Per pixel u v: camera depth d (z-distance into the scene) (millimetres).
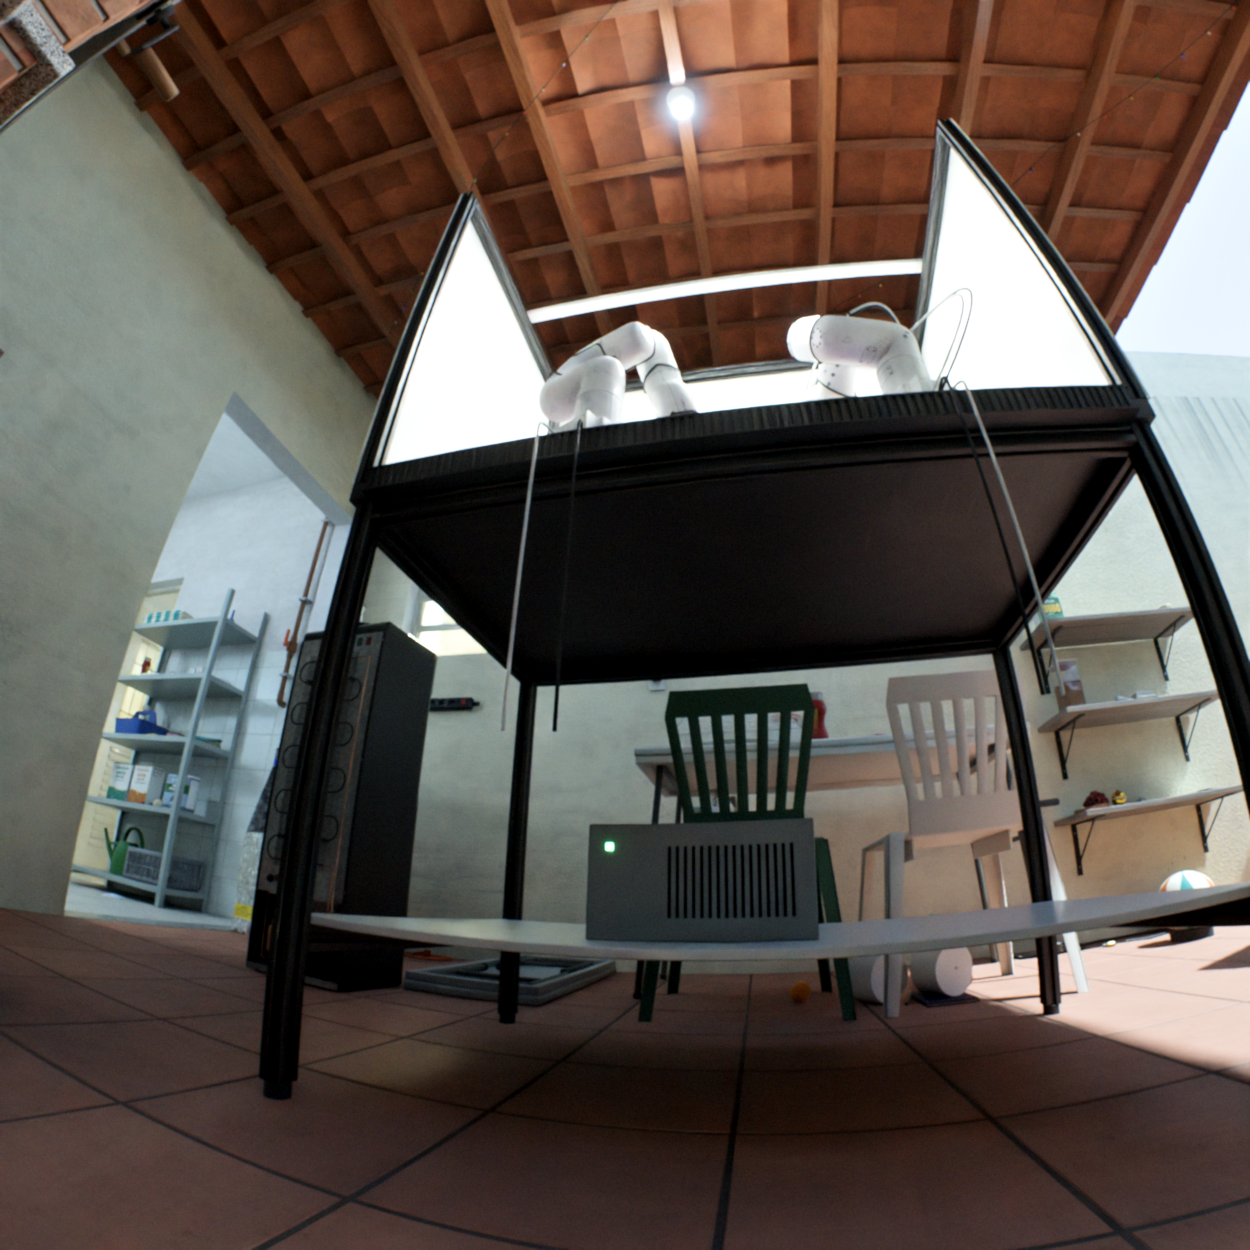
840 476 834
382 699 1637
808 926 662
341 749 1563
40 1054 455
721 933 680
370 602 3295
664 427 781
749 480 797
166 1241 242
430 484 847
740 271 2725
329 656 791
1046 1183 349
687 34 1703
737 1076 810
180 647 3438
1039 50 1544
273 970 612
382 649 1665
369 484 863
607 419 900
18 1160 261
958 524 921
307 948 650
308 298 2823
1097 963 1395
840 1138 532
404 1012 1164
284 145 2002
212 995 978
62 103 1319
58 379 1527
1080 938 1923
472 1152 496
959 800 1370
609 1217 383
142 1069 518
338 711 781
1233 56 1250
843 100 1880
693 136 2086
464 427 1322
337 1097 594
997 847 1433
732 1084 766
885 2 1508
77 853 3298
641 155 2179
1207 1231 221
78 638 1632
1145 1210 268
